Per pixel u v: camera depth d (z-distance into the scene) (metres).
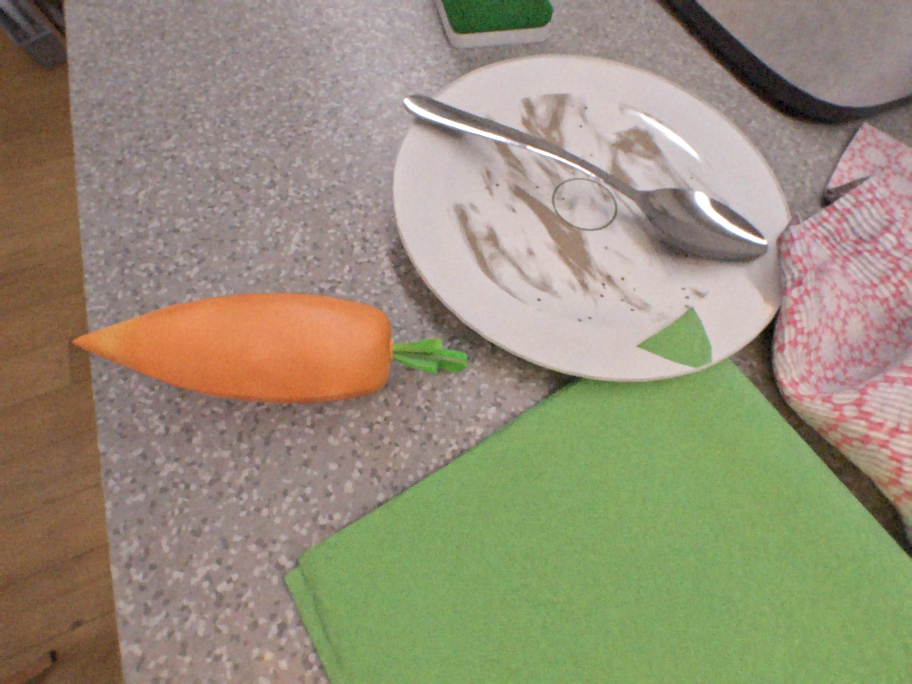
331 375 0.120
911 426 0.123
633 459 0.138
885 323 0.172
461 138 0.187
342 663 0.109
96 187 0.181
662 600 0.122
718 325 0.153
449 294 0.149
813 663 0.118
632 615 0.120
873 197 0.171
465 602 0.119
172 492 0.134
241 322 0.115
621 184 0.171
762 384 0.162
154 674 0.115
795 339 0.146
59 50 1.451
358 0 0.248
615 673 0.114
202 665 0.117
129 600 0.122
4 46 1.508
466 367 0.158
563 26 0.249
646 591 0.123
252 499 0.135
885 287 0.174
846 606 0.120
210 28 0.230
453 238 0.164
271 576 0.127
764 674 0.116
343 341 0.120
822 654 0.118
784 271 0.148
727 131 0.194
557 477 0.135
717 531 0.131
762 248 0.165
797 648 0.119
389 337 0.132
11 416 0.985
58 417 0.992
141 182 0.184
